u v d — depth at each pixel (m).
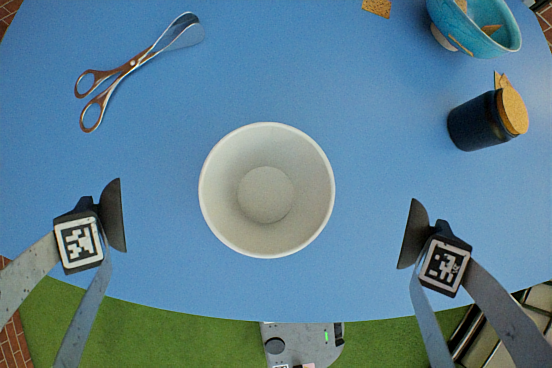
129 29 0.261
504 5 0.203
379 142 0.280
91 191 0.249
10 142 0.235
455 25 0.216
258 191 0.258
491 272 0.289
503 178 0.298
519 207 0.300
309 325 0.796
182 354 0.902
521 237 0.298
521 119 0.187
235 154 0.188
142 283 0.250
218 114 0.266
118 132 0.255
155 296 0.251
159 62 0.263
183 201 0.259
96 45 0.256
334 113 0.277
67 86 0.250
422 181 0.282
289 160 0.217
